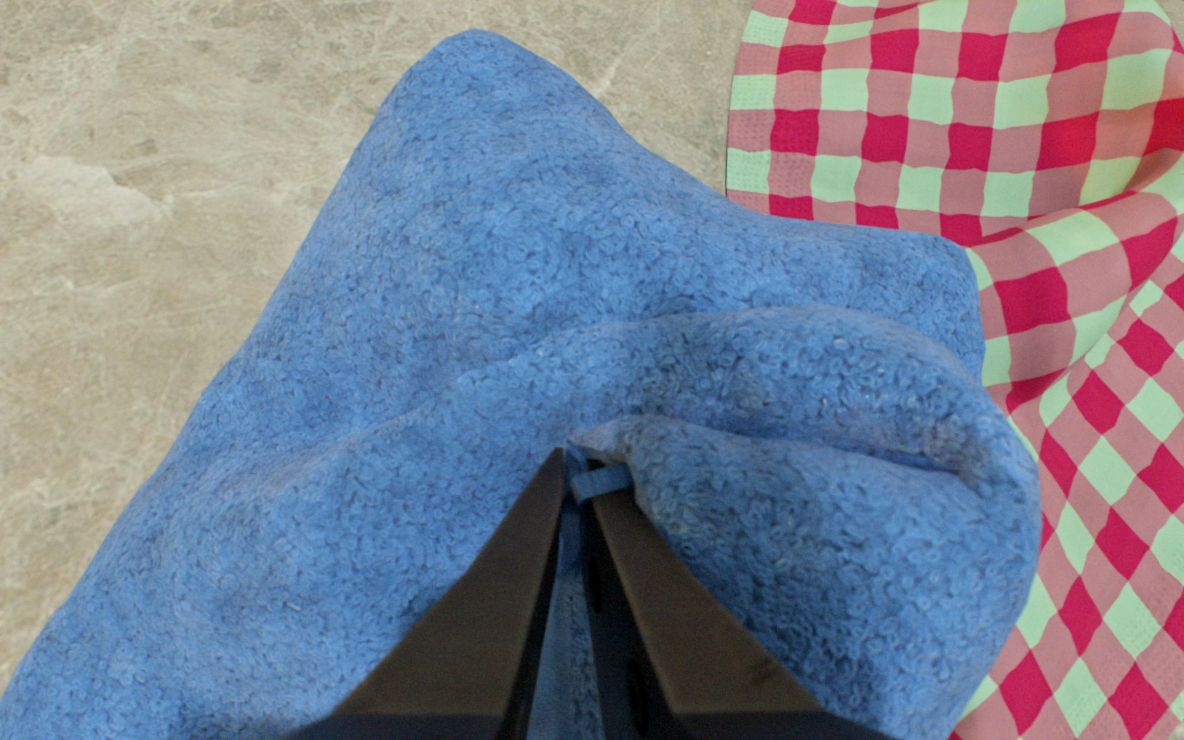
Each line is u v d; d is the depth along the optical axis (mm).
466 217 115
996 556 79
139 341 161
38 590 143
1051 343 158
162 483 133
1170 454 182
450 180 118
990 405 88
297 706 122
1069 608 159
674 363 107
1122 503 177
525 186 118
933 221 196
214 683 124
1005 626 81
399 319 124
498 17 201
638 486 94
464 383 116
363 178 129
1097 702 158
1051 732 151
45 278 163
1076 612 159
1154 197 153
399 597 120
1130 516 176
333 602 117
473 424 116
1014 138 194
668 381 108
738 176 192
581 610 116
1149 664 164
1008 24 190
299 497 115
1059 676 154
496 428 117
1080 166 184
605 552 86
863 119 191
